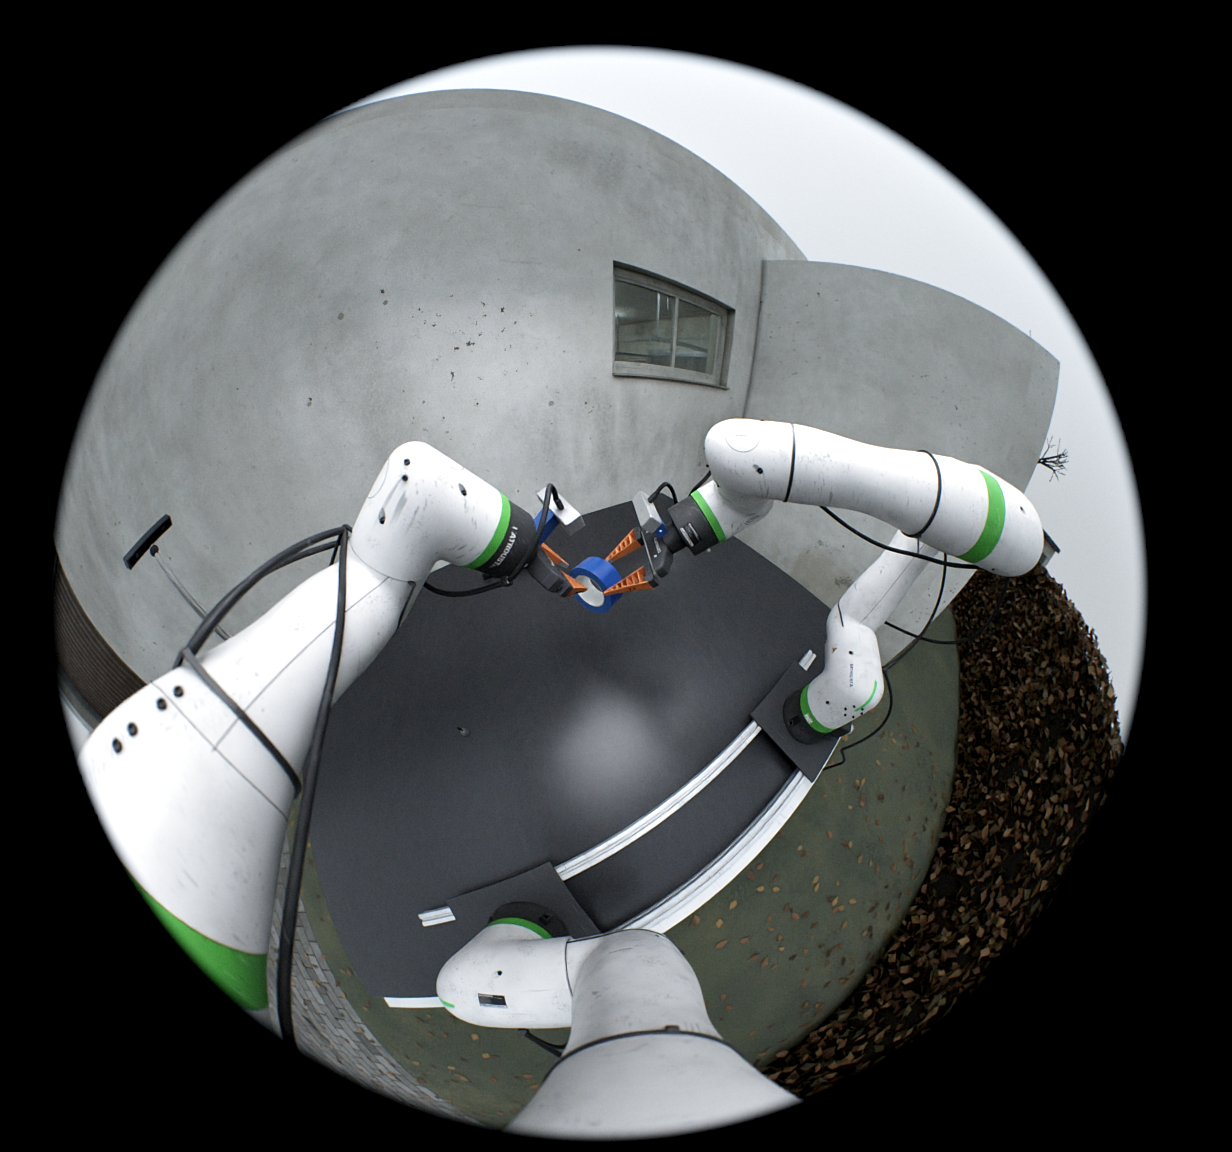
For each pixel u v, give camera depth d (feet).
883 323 1.377
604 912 0.885
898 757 2.799
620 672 2.193
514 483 3.666
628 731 1.830
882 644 4.177
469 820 1.290
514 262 1.467
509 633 2.474
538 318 2.174
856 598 1.352
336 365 1.271
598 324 2.558
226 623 1.460
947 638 4.627
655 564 1.457
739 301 2.934
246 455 1.013
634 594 2.833
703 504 1.290
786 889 1.834
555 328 2.371
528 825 1.318
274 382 0.849
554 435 3.503
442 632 2.458
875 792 2.508
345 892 0.568
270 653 0.246
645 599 2.781
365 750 1.502
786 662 2.166
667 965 0.241
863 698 1.013
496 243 1.176
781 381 4.005
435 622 2.548
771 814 1.201
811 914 1.318
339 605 0.451
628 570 3.105
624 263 1.920
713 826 1.271
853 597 1.384
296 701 0.266
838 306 1.854
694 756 1.660
